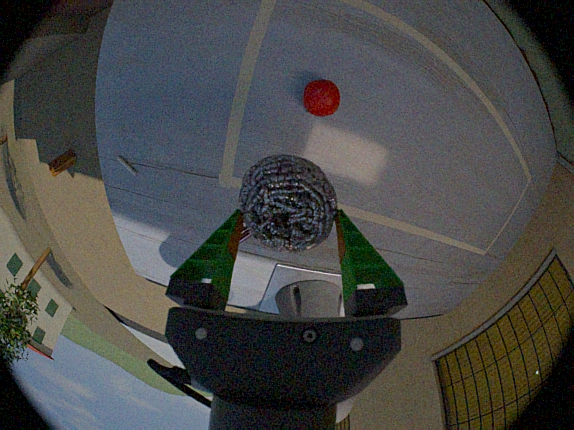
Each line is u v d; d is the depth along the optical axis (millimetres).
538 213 421
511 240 465
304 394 53
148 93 270
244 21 202
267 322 78
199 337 71
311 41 224
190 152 352
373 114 292
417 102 262
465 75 193
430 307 759
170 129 321
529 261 457
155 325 3673
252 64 253
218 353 67
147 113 296
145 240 517
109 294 3032
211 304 95
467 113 244
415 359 1217
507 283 620
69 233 1879
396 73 238
